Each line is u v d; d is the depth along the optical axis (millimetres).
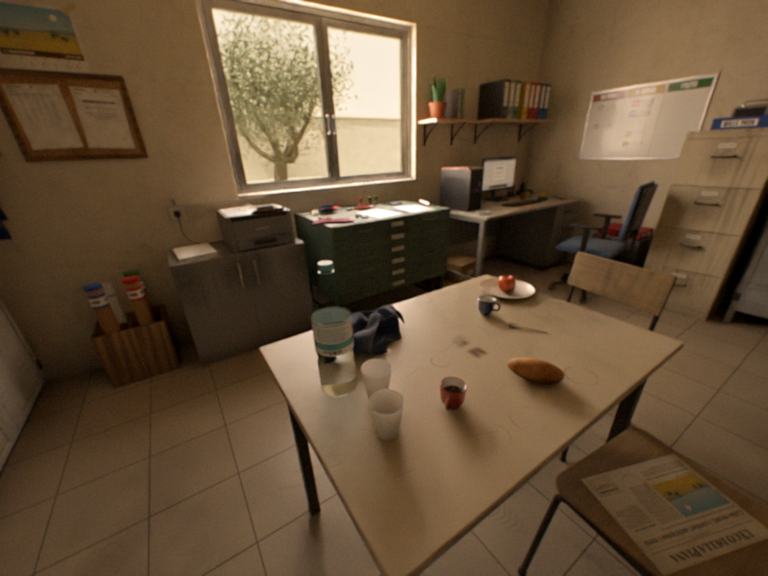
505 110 3005
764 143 1960
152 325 1955
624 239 2483
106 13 1671
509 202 3294
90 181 1848
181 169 2060
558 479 859
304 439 1079
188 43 1880
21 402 1636
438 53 2764
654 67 2709
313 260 2441
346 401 737
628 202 3105
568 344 913
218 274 1966
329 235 2058
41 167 1726
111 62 1738
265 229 2057
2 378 1550
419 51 2665
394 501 523
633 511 776
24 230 1770
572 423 655
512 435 633
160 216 2082
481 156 3431
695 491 815
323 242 2178
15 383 1637
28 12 1535
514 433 638
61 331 2002
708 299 2358
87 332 2076
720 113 2467
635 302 1369
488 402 717
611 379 772
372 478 561
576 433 633
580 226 2572
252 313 2165
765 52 2223
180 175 2067
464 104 3088
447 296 1238
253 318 2181
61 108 1688
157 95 1882
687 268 2411
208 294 1973
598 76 3047
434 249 2533
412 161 3026
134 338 1926
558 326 1005
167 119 1942
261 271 2104
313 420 688
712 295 2334
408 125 2903
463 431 647
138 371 1998
